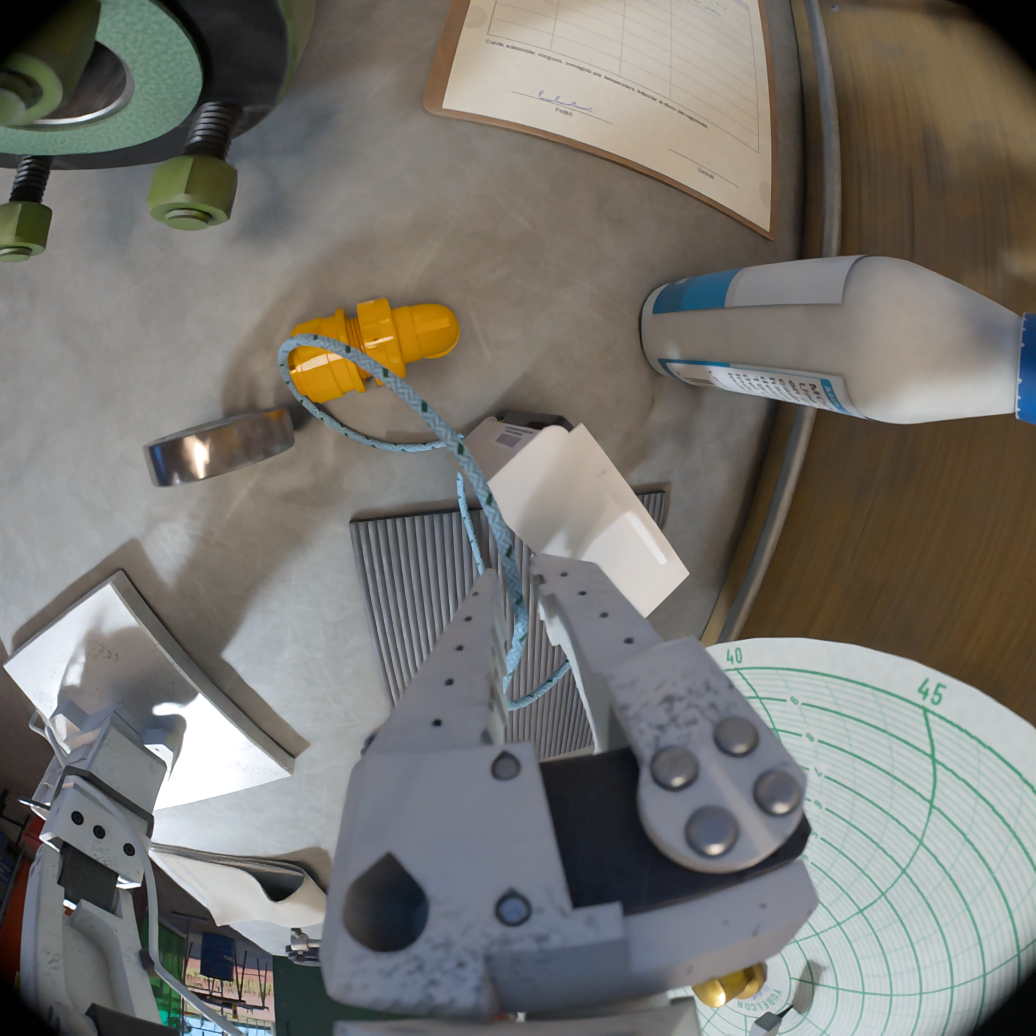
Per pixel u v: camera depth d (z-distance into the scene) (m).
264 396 0.154
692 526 0.253
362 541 0.189
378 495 0.188
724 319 0.133
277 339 0.147
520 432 0.126
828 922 0.056
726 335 0.135
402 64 0.107
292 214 0.127
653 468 0.227
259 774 0.212
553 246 0.165
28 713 0.829
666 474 0.231
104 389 0.124
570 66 0.121
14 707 0.788
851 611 0.181
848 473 0.188
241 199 0.116
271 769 0.213
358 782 0.051
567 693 0.272
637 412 0.211
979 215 0.074
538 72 0.120
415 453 0.185
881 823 0.057
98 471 0.135
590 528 0.126
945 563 0.127
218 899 0.279
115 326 0.116
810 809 0.080
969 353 0.059
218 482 0.161
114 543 0.149
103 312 0.110
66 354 0.108
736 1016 0.062
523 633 0.109
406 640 0.217
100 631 0.146
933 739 0.052
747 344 0.126
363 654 0.218
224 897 0.281
